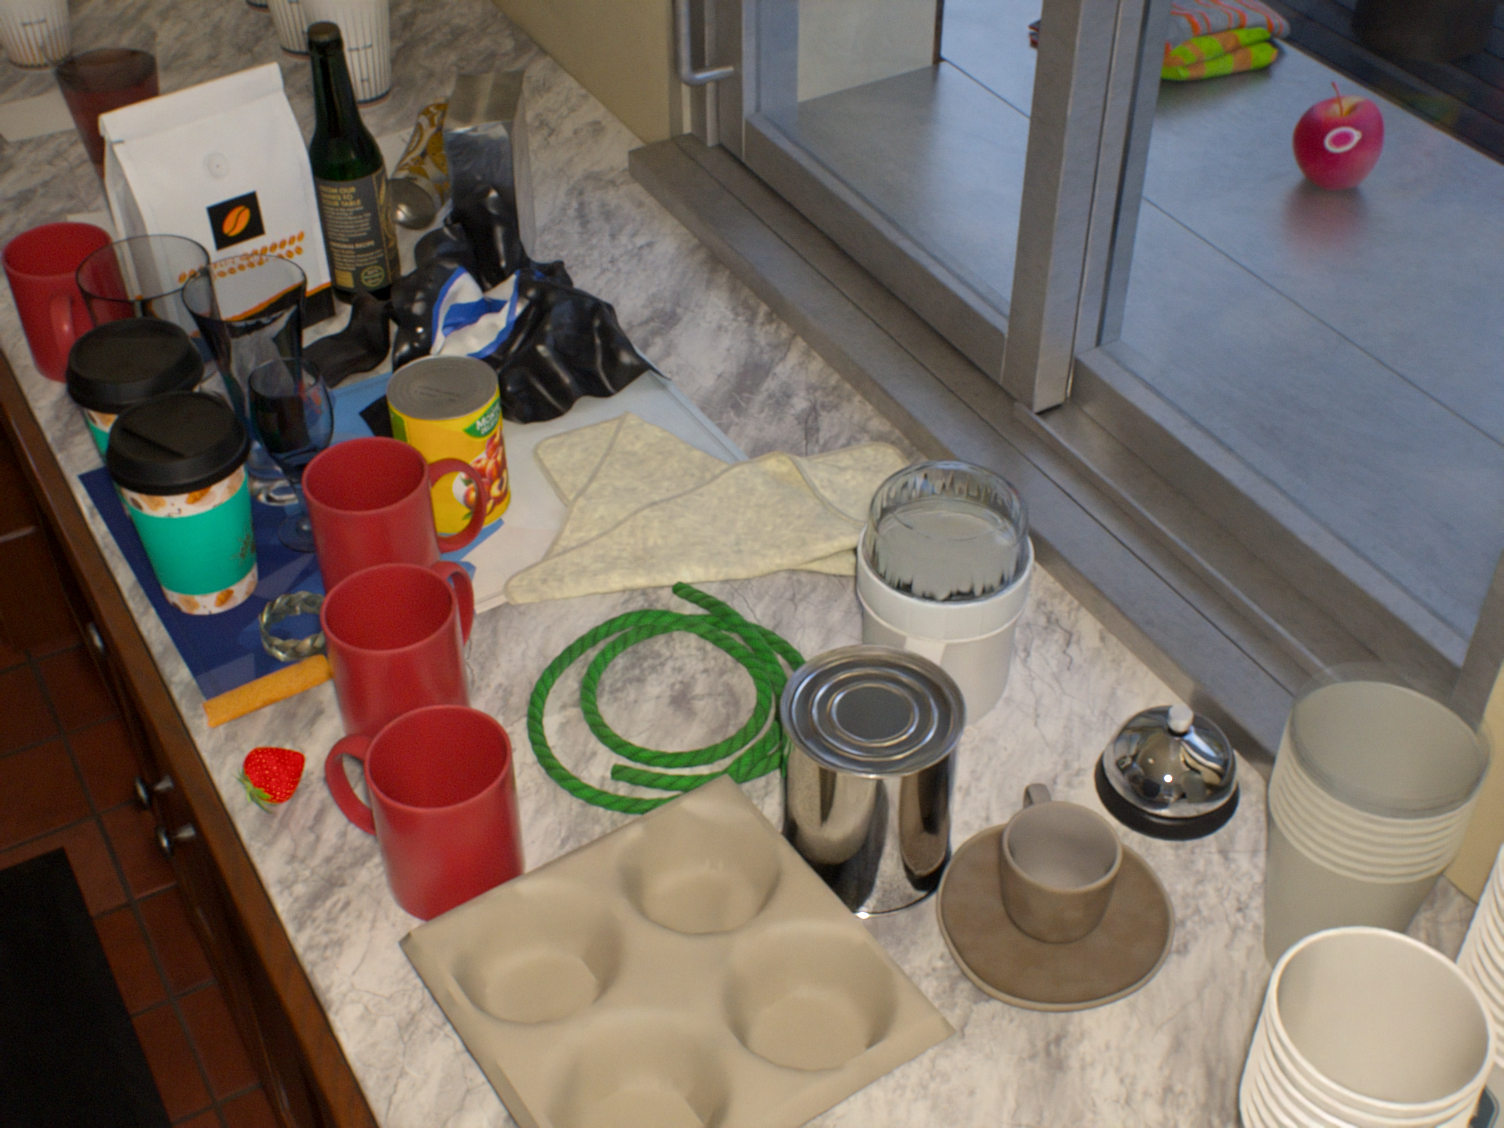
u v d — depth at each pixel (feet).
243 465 4.030
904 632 3.662
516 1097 3.090
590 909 3.401
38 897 7.341
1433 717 3.209
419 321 4.719
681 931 3.505
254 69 4.646
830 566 4.243
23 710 8.139
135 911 7.322
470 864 3.426
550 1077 3.122
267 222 4.753
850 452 4.596
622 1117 3.210
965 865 3.583
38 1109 6.635
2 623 8.374
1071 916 3.332
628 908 3.371
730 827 3.564
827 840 3.428
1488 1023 2.545
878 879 3.467
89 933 7.223
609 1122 3.203
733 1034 3.177
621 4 5.617
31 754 7.943
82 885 7.413
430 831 3.348
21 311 4.721
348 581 3.782
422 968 3.306
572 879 3.422
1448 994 2.637
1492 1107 2.965
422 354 4.745
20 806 7.724
